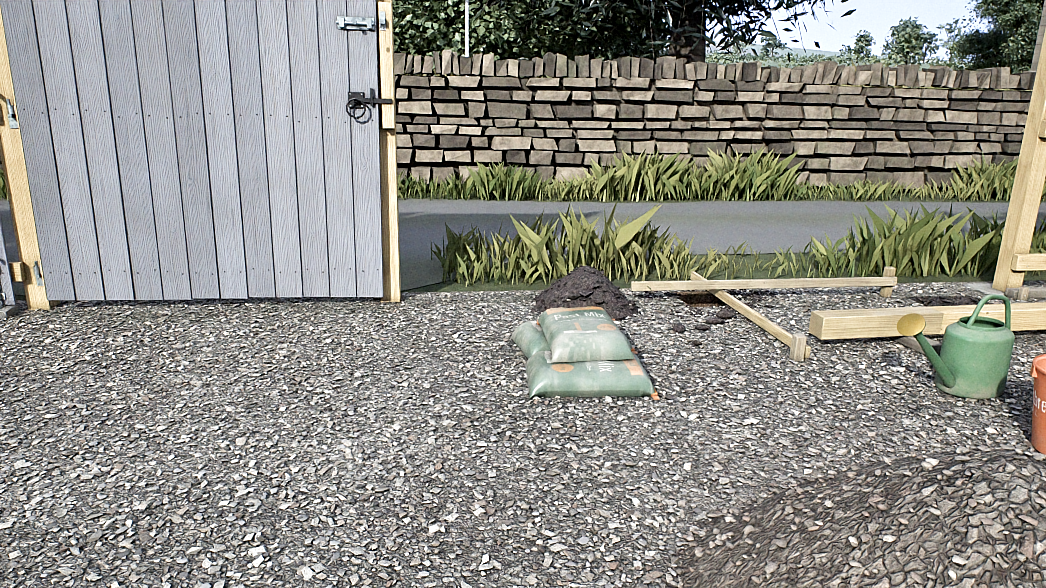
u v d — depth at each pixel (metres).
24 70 3.010
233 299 3.567
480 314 3.408
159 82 3.097
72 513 1.751
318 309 3.438
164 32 3.047
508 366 2.768
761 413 2.395
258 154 3.238
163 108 3.128
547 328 2.765
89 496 1.828
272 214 3.323
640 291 3.868
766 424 2.315
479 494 1.862
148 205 3.227
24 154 3.100
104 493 1.842
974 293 3.982
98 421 2.239
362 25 3.151
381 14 3.151
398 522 1.750
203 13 3.053
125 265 3.283
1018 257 3.879
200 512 1.769
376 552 1.629
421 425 2.254
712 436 2.229
